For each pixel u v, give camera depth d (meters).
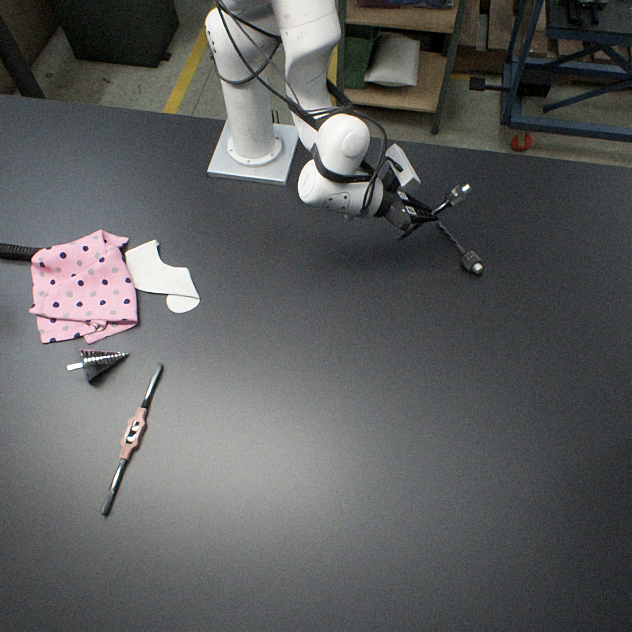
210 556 0.813
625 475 0.867
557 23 1.927
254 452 0.889
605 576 0.796
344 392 0.939
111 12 2.534
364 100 2.443
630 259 1.072
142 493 0.858
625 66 2.074
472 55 2.640
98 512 0.845
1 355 0.978
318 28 0.703
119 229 1.117
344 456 0.885
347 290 1.041
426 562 0.807
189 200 1.154
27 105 1.304
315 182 0.827
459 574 0.798
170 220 1.128
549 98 2.636
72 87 2.700
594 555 0.810
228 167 1.177
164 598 0.786
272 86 2.693
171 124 1.269
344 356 0.973
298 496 0.854
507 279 1.051
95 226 1.122
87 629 0.767
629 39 1.915
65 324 1.003
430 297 1.032
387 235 1.105
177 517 0.840
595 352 0.973
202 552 0.815
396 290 1.040
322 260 1.076
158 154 1.221
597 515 0.837
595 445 0.891
